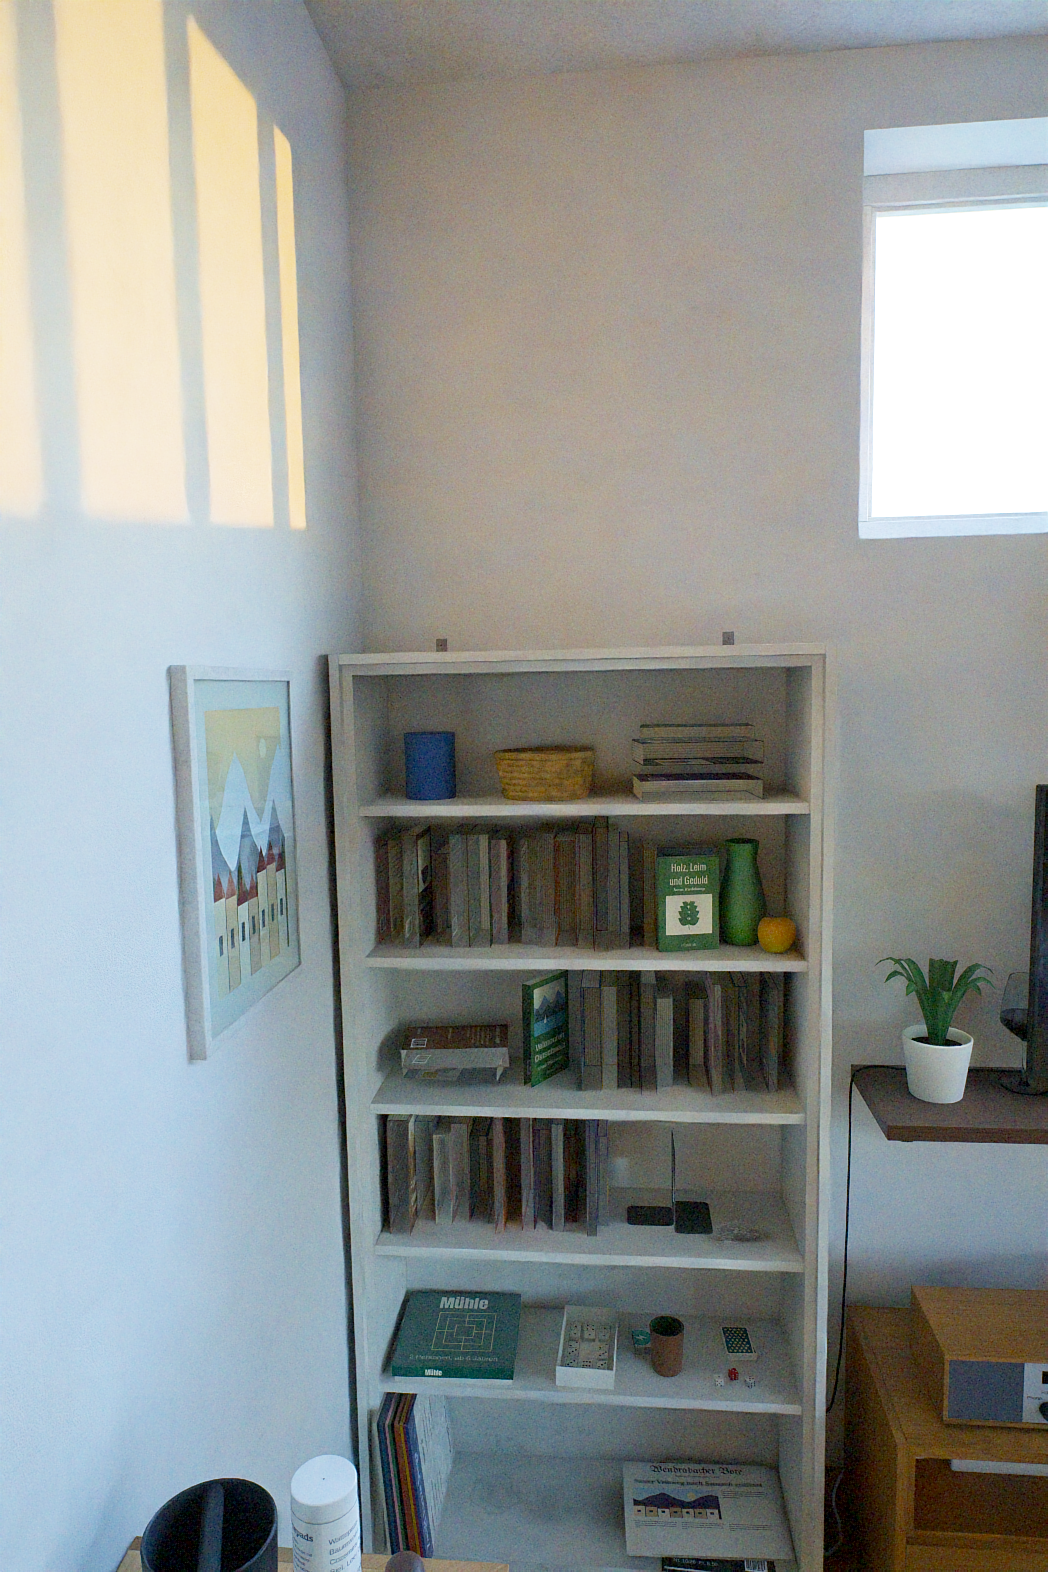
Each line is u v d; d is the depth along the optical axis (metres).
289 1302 1.630
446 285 2.044
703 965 1.830
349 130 2.031
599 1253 1.913
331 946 1.884
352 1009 1.882
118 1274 1.081
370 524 2.111
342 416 1.988
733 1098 1.918
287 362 1.660
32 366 0.936
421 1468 1.986
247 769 1.425
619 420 2.036
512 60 1.935
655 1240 1.954
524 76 1.986
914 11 1.812
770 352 1.993
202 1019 1.260
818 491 2.011
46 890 0.953
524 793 1.886
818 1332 1.847
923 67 1.909
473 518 2.088
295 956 1.628
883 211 2.120
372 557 2.118
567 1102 1.914
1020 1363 1.751
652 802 1.835
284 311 1.647
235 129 1.440
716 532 2.040
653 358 2.017
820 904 1.783
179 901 1.239
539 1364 2.030
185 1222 1.247
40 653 0.946
